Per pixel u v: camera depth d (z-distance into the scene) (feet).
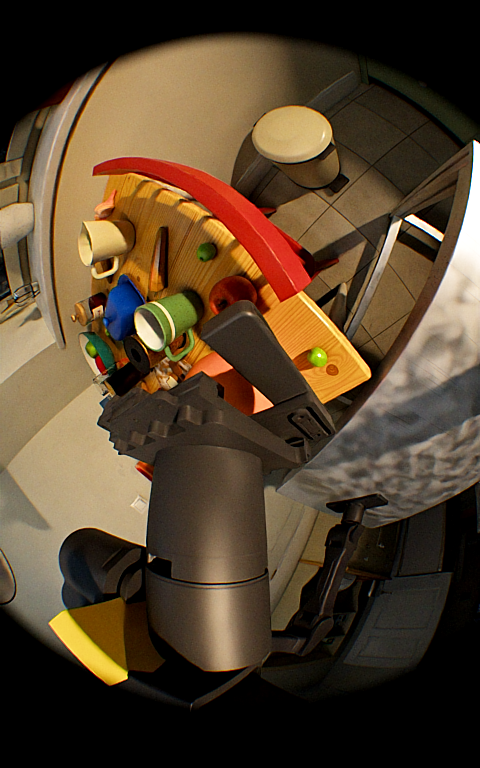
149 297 1.229
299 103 0.752
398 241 1.858
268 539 3.603
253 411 0.777
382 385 0.821
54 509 1.726
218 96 0.482
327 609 0.685
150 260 1.039
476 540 3.293
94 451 2.724
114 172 0.487
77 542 0.188
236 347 0.233
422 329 0.595
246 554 0.178
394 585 2.997
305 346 0.930
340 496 1.541
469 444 0.656
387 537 3.684
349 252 2.329
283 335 0.952
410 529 3.124
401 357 0.705
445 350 0.571
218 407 0.220
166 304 0.862
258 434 0.270
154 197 0.758
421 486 1.011
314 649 1.558
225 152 1.309
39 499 1.616
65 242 0.960
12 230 0.437
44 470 1.941
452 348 0.547
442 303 0.494
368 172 1.429
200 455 0.246
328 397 1.029
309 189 1.977
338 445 1.178
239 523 0.202
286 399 0.315
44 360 1.629
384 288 2.361
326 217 2.166
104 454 2.815
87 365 2.676
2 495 1.056
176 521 0.187
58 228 0.789
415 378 0.712
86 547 0.183
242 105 0.674
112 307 1.171
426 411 0.752
